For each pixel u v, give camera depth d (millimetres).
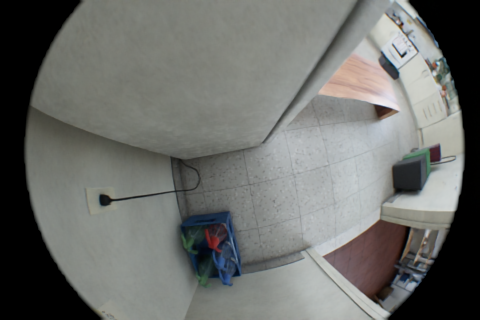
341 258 743
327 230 796
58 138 89
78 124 124
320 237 787
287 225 805
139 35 69
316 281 421
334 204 830
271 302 362
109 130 205
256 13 82
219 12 76
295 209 824
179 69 137
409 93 959
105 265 123
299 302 313
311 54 142
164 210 561
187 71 145
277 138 898
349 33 93
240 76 180
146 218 409
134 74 113
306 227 802
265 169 863
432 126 555
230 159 868
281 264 670
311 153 887
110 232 209
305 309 254
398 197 723
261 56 145
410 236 581
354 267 710
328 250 763
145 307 131
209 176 848
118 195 299
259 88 220
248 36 111
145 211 418
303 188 848
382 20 679
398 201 668
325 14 74
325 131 917
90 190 184
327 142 904
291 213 819
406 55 645
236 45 122
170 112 232
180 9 62
